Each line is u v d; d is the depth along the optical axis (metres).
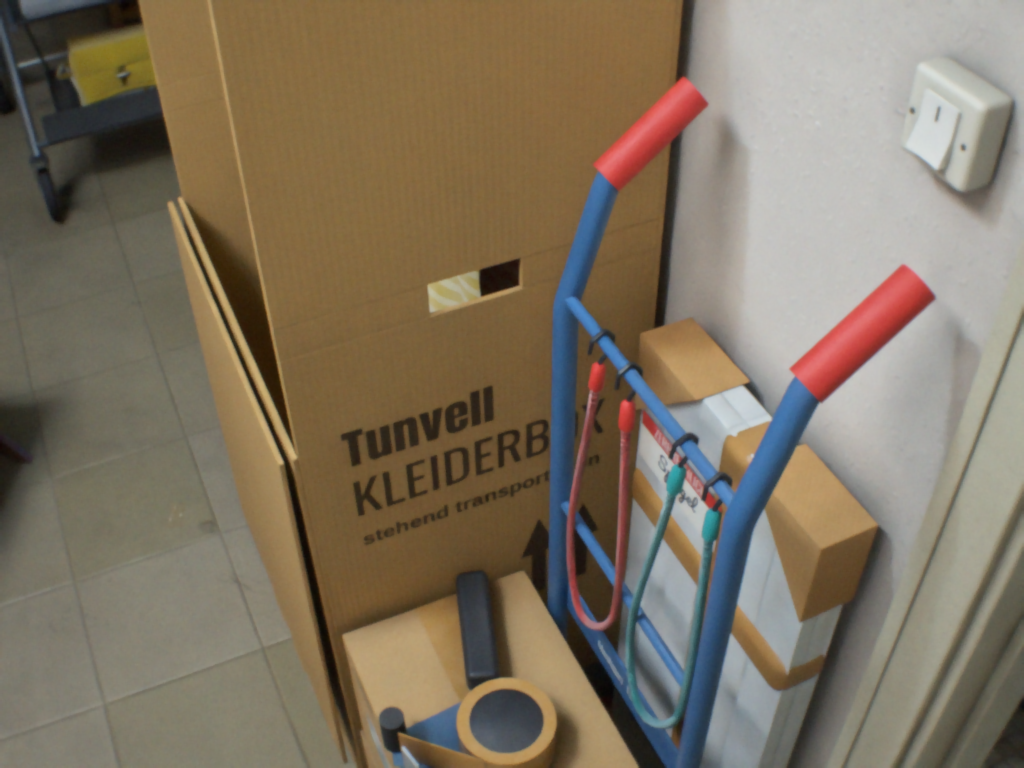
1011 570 0.773
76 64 2.470
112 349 2.217
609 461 1.269
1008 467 0.727
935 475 0.823
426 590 1.278
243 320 1.537
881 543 0.916
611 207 0.917
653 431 1.088
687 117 0.882
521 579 1.296
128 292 2.348
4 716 1.620
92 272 2.402
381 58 0.833
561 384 1.031
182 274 2.388
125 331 2.256
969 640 0.841
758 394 1.032
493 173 0.946
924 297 0.699
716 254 1.024
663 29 0.924
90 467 1.986
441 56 0.853
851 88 0.776
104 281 2.377
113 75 2.521
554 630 1.245
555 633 1.242
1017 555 0.762
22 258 2.446
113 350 2.215
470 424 1.132
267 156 0.845
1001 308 0.684
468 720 1.107
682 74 0.980
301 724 1.614
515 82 0.897
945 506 0.797
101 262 2.427
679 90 0.878
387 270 0.964
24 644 1.714
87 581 1.803
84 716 1.622
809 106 0.828
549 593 1.259
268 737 1.599
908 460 0.849
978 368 0.721
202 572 1.816
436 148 0.906
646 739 1.396
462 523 1.228
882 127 0.759
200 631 1.732
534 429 1.179
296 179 0.869
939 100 0.658
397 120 0.874
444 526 1.218
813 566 0.887
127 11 3.104
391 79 0.848
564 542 1.187
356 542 1.173
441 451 1.139
